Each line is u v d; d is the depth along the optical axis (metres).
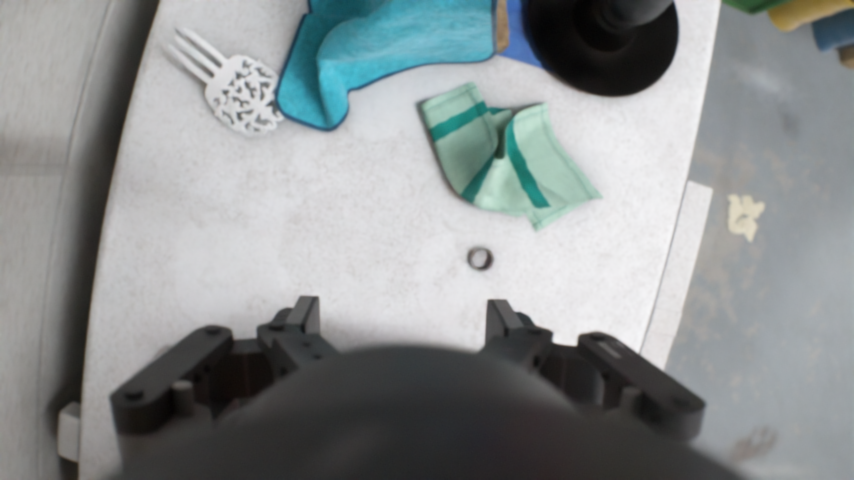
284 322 0.183
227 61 0.538
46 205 0.562
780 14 1.455
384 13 0.452
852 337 1.615
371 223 0.585
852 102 1.553
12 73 0.433
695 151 1.504
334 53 0.510
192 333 0.167
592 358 0.169
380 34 0.475
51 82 0.509
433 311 0.598
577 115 0.598
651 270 0.619
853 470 1.669
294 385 0.088
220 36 0.554
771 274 1.558
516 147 0.578
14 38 0.419
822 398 1.619
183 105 0.556
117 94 0.678
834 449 1.646
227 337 0.166
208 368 0.150
